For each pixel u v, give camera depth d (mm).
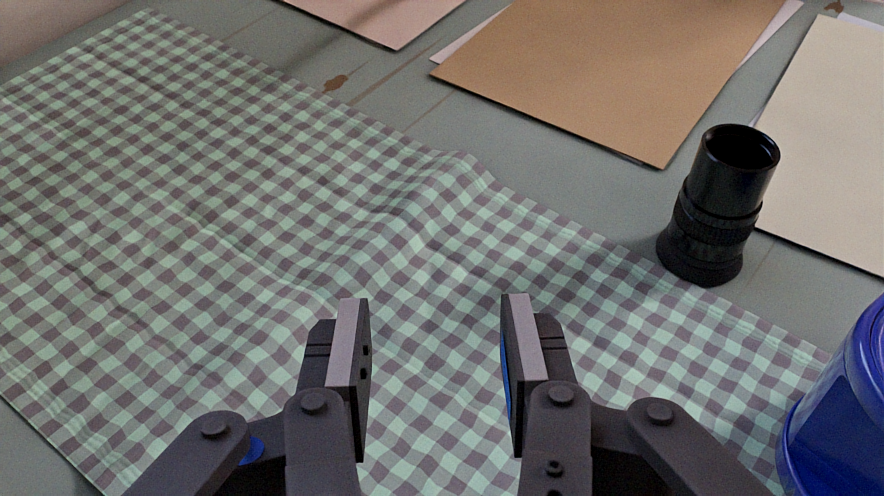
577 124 416
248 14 494
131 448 285
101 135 412
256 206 376
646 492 148
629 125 416
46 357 317
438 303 336
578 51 463
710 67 452
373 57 462
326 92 439
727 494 129
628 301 337
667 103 429
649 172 394
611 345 321
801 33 480
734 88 442
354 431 164
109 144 406
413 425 296
